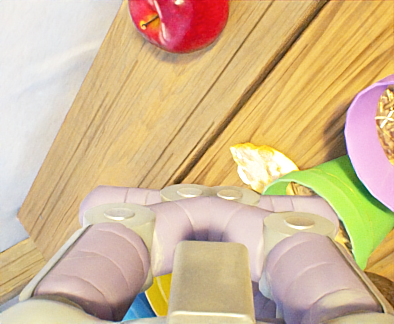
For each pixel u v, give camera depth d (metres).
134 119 0.845
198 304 0.137
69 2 0.847
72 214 1.032
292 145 0.689
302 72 0.647
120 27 0.798
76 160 0.969
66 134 0.961
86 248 0.217
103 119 0.888
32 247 1.289
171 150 0.819
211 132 0.761
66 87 1.032
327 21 0.608
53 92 1.019
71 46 0.943
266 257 0.241
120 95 0.846
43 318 0.167
